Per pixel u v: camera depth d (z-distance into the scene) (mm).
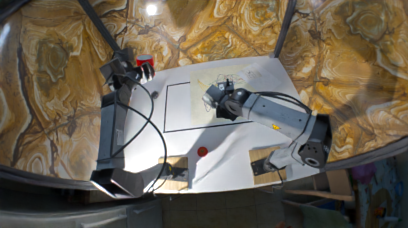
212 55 931
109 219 527
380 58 155
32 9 158
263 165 568
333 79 416
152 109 312
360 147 294
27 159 222
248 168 605
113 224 585
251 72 865
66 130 418
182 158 675
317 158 212
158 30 711
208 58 956
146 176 353
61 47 367
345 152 377
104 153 252
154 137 772
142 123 834
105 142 265
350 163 325
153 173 400
